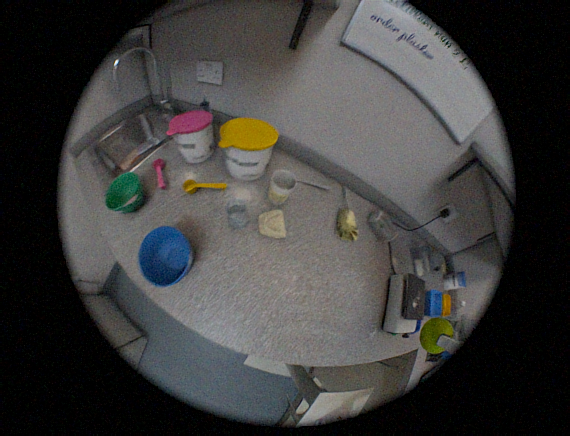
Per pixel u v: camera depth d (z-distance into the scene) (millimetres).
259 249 277
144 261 139
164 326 473
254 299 216
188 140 266
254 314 198
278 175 327
